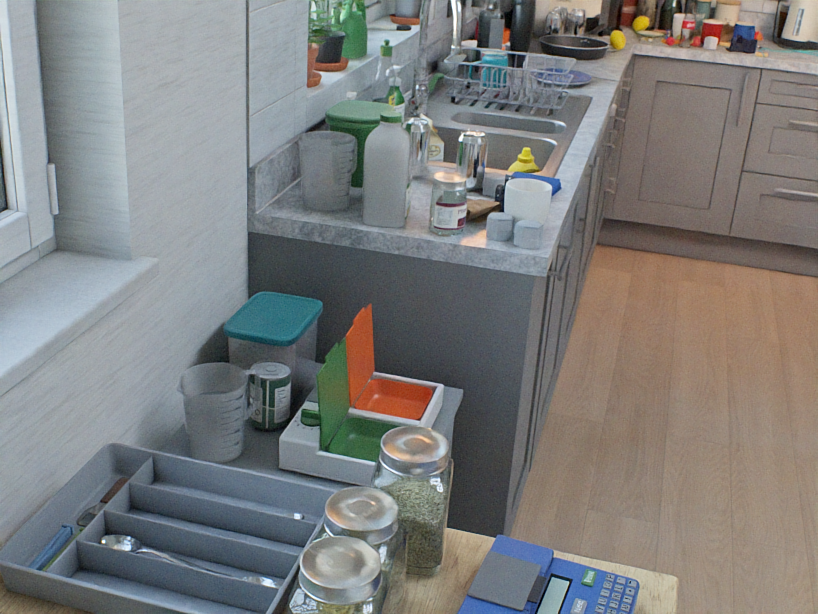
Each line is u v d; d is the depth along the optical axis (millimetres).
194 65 1724
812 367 3579
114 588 1263
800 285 4261
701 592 2459
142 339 1706
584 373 3448
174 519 1396
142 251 1655
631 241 4511
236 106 1922
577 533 2647
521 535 2627
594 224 3878
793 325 3892
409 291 2032
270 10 1982
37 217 1546
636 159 4297
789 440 3122
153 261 1630
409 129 2272
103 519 1339
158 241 1704
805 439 3132
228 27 1828
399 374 2115
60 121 1558
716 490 2857
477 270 1973
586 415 3196
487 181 2219
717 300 4069
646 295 4075
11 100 1450
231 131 1919
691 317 3907
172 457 1450
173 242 1760
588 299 4008
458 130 2741
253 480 1426
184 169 1754
